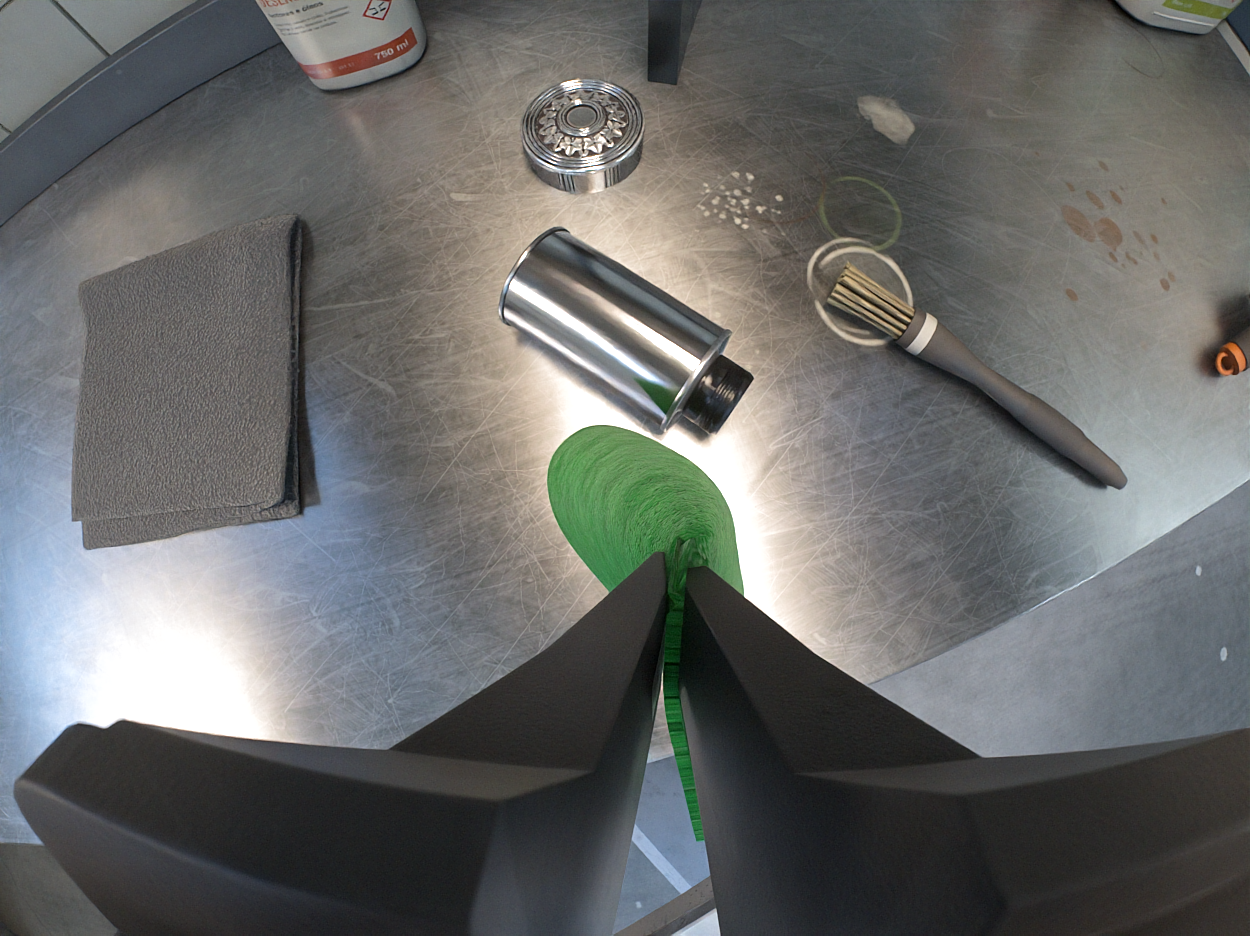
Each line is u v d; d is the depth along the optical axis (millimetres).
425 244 338
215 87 364
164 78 339
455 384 326
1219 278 329
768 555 311
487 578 312
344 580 313
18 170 322
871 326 326
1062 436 297
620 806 57
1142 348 323
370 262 337
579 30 358
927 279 330
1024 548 308
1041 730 1131
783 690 53
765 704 51
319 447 323
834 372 323
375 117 352
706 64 352
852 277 304
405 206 342
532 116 319
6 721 301
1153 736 1113
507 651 307
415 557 314
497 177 343
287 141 352
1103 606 1163
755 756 50
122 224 350
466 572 313
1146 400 318
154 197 352
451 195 342
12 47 266
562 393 324
